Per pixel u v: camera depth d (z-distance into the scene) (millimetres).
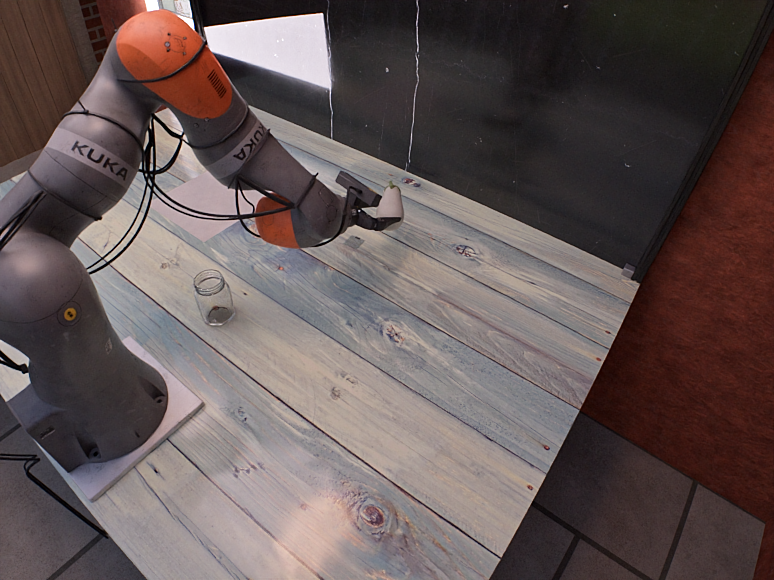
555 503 1561
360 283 1241
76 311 649
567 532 1492
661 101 1026
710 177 1078
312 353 1077
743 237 1099
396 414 980
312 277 1248
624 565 1418
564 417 991
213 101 733
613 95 1086
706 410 1442
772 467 1382
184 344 1073
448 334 1137
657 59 981
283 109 1830
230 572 749
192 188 1505
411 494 863
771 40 847
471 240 1389
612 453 1698
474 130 1379
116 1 2299
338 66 1544
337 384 1023
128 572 1330
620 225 1266
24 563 1307
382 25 1355
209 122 752
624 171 1175
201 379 1011
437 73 1342
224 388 999
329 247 1335
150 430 890
